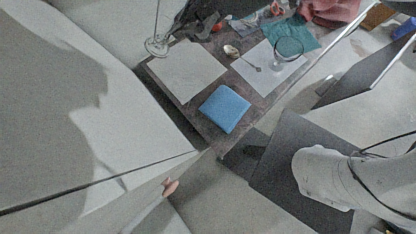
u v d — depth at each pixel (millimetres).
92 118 117
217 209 1108
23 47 110
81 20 322
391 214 196
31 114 75
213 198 1133
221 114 429
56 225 53
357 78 1083
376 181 207
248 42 556
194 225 1070
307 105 1423
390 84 1520
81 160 80
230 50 532
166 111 508
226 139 425
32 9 177
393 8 65
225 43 552
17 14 138
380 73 857
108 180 87
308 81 1519
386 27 1811
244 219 1088
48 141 72
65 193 65
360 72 1145
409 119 1386
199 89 477
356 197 238
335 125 1355
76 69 158
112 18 362
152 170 138
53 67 124
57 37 179
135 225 721
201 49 539
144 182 115
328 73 1558
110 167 94
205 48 542
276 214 1102
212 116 424
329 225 371
